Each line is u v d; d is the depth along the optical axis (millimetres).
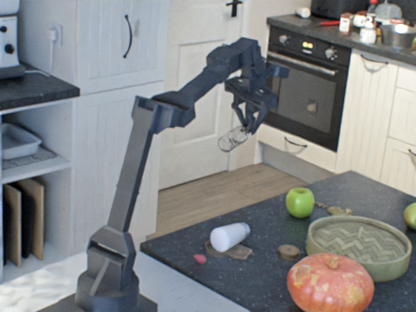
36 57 3271
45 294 1669
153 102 1551
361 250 1883
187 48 4293
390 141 4182
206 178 4687
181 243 1955
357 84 4269
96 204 3345
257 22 4591
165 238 1973
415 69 3992
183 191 4489
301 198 2117
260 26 4619
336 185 2372
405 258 1879
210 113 4568
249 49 1749
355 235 1932
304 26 4456
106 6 3069
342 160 4441
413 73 4005
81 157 3212
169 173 4480
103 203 3371
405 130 4103
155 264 1822
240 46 1747
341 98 4364
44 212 3423
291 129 4675
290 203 2131
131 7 3155
